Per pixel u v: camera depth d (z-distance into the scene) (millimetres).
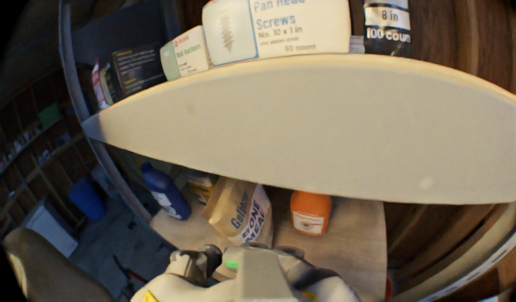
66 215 1210
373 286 243
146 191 1926
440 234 587
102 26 269
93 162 1837
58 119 1021
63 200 1205
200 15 523
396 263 843
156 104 61
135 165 1614
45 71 657
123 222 1544
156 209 1752
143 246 1272
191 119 57
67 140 1253
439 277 94
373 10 125
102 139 158
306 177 51
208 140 60
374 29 138
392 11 111
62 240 792
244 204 256
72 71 196
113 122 100
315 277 65
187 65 126
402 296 154
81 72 1278
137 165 1486
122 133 100
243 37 72
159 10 456
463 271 58
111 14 278
